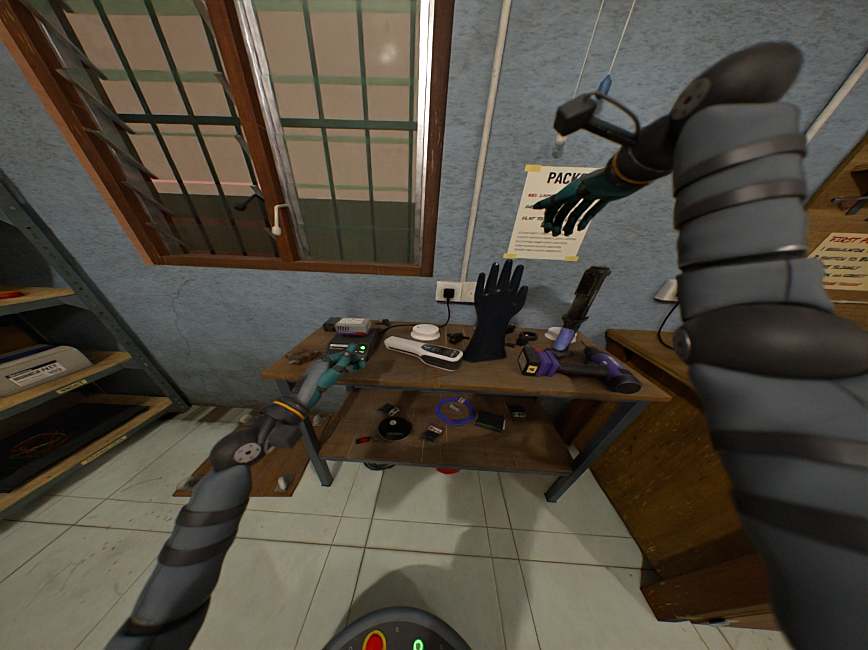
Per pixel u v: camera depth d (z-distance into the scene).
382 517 0.846
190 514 0.247
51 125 0.630
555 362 0.564
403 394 1.120
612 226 0.700
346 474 0.990
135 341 1.074
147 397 1.240
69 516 0.813
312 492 0.917
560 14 0.481
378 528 0.814
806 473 0.109
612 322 0.888
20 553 0.719
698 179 0.178
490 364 0.637
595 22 0.484
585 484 0.989
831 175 0.601
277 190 0.721
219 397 1.283
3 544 0.737
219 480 0.265
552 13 0.481
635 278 0.787
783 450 0.117
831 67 0.502
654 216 0.679
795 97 0.530
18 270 0.892
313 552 0.747
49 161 0.679
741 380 0.147
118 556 0.721
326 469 0.892
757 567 0.463
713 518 0.575
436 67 0.547
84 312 0.992
